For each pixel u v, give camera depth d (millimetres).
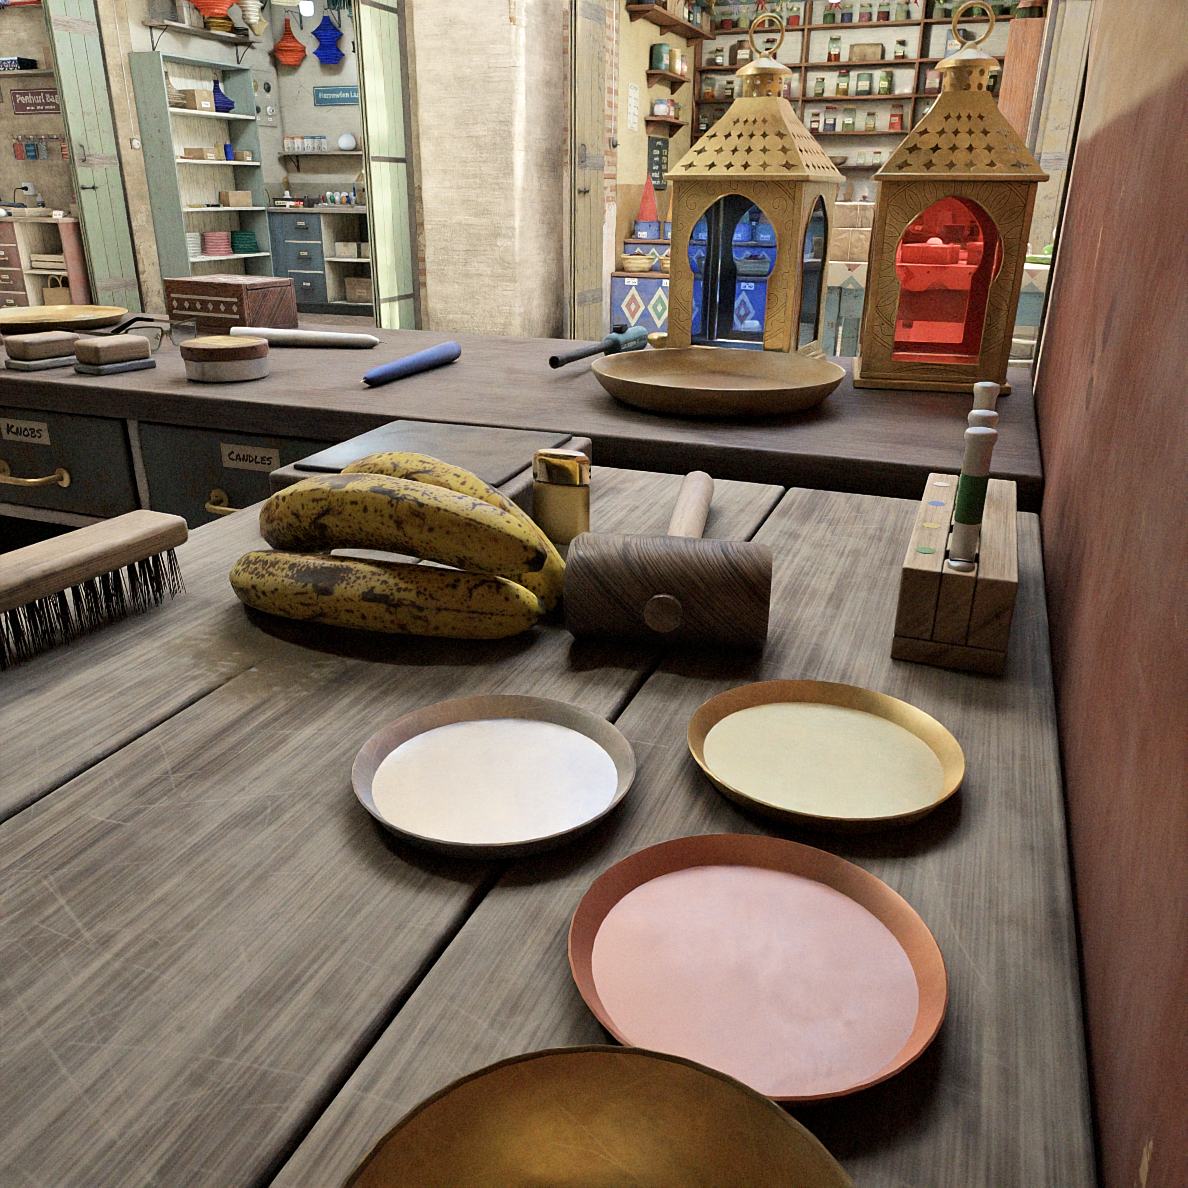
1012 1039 263
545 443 715
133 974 282
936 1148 233
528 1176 154
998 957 291
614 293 7100
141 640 490
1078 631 421
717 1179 150
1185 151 341
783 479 780
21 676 453
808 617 522
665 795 368
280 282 1393
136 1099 244
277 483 654
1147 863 238
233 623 510
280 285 1394
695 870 321
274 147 8730
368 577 473
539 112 6320
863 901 306
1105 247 556
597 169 6500
